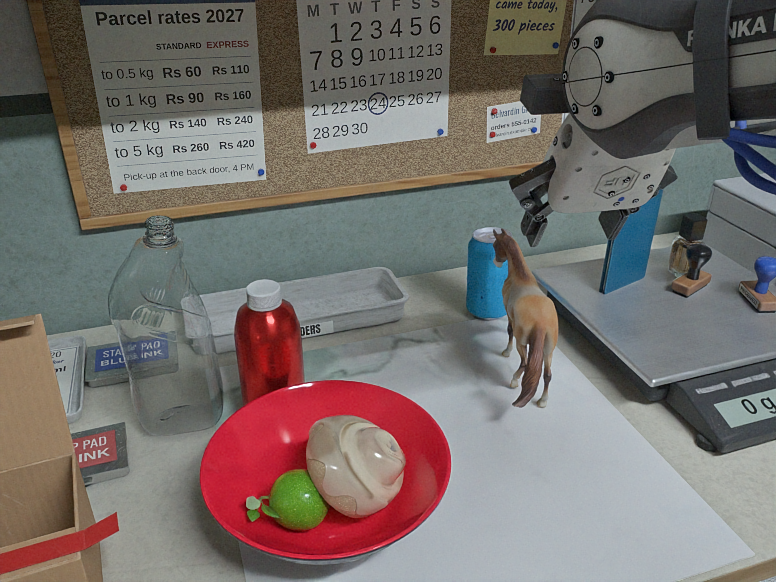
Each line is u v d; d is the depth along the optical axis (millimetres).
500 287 974
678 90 359
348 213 1055
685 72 352
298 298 1040
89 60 834
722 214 1114
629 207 652
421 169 1047
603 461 762
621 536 675
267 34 885
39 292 961
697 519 693
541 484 733
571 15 1005
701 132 346
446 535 676
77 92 847
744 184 1105
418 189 1073
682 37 348
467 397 856
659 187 673
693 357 830
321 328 964
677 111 363
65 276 962
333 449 618
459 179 1071
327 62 925
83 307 992
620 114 395
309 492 627
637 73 376
